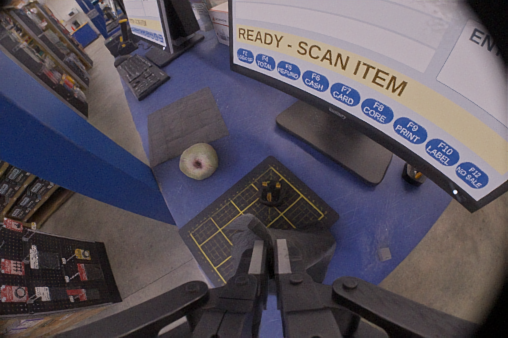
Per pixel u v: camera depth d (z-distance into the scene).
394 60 0.154
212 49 0.607
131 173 0.325
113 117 2.389
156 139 0.464
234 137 0.404
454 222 0.893
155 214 0.458
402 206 0.259
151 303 0.054
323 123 0.347
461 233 0.843
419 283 0.830
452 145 0.147
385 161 0.284
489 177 0.120
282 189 0.306
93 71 3.778
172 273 1.280
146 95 0.568
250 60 0.319
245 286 0.062
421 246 0.922
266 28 0.250
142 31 0.589
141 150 1.910
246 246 0.175
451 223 0.899
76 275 1.042
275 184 0.313
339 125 0.337
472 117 0.115
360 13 0.148
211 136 0.419
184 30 0.580
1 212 1.377
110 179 0.292
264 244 0.098
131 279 1.326
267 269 0.093
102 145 0.279
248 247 0.165
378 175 0.278
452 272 0.770
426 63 0.129
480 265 0.697
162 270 1.306
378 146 0.299
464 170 0.144
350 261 0.251
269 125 0.395
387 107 0.192
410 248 0.229
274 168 0.347
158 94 0.558
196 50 0.635
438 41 0.107
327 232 0.257
